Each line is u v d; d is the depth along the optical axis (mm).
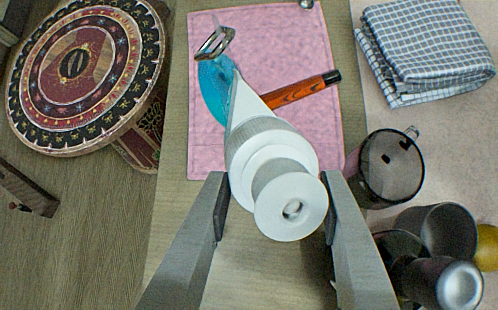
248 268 428
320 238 386
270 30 442
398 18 298
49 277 1464
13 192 1477
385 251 188
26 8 1789
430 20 269
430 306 118
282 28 432
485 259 231
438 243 289
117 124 681
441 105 310
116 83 697
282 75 428
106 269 1335
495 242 224
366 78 369
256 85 446
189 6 519
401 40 297
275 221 99
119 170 1365
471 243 219
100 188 1397
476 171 279
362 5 372
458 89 279
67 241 1442
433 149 315
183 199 486
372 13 318
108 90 704
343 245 77
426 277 121
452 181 298
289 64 424
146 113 943
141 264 1268
